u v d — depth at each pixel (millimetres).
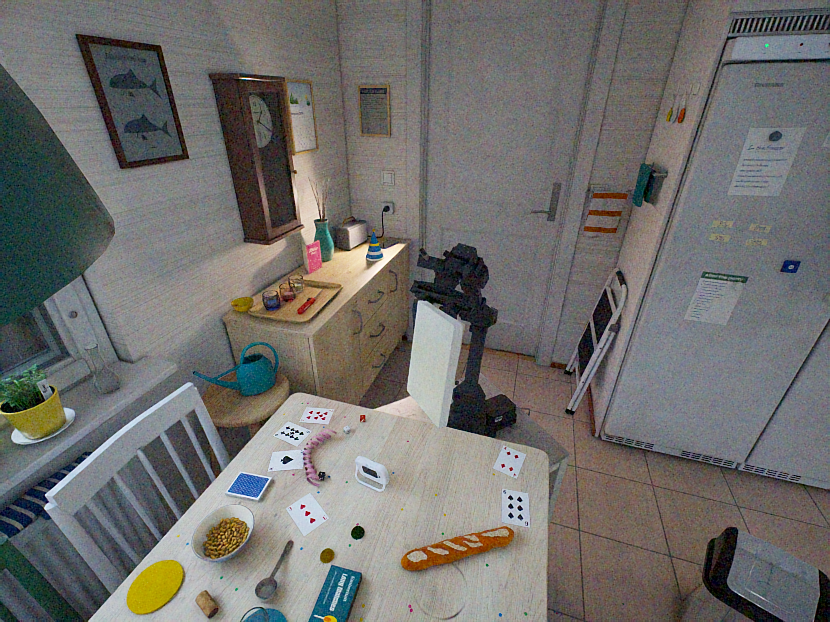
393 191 2397
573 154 2046
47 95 936
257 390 1409
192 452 1551
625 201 1980
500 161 2202
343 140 2320
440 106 2166
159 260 1286
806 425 1622
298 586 758
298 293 1759
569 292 2343
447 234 2500
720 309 1521
